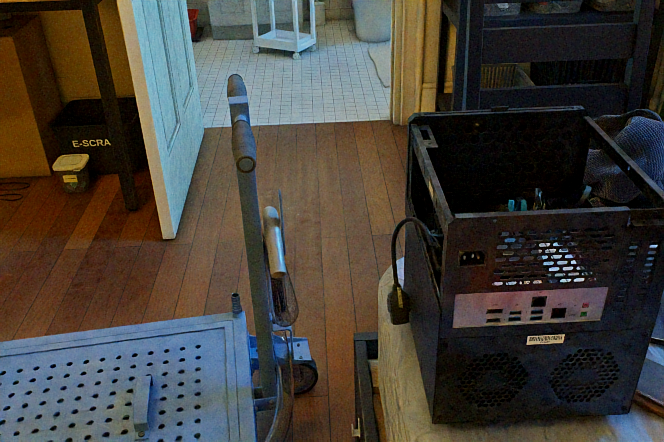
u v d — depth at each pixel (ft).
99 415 4.271
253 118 10.100
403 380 2.838
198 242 7.114
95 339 4.891
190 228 7.368
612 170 4.068
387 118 9.947
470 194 2.939
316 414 4.987
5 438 4.130
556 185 2.954
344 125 9.768
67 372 4.621
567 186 2.939
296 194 7.979
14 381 4.566
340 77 11.625
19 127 8.213
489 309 2.252
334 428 4.867
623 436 2.509
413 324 2.903
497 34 4.806
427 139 2.781
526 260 2.137
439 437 2.530
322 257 6.799
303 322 5.917
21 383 4.541
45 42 8.627
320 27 14.544
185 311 6.100
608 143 2.537
